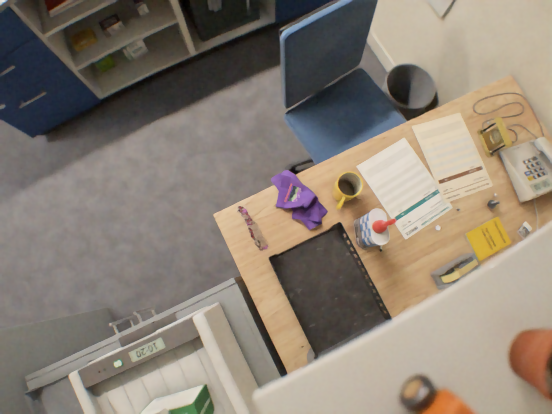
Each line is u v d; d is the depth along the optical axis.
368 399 0.341
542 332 0.311
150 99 1.891
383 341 0.353
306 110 1.371
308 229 1.010
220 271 1.705
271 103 1.880
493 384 0.341
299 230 1.009
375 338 0.353
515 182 1.011
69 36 1.543
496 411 0.335
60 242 1.737
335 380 0.345
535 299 0.359
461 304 0.359
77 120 1.872
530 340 0.316
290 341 0.949
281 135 1.843
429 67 1.567
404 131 1.068
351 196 0.930
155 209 1.768
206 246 1.730
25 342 1.006
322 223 1.013
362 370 0.347
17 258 1.720
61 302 1.676
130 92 1.901
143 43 1.751
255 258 0.994
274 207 1.023
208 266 1.710
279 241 1.003
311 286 0.974
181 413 0.591
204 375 0.714
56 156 1.831
